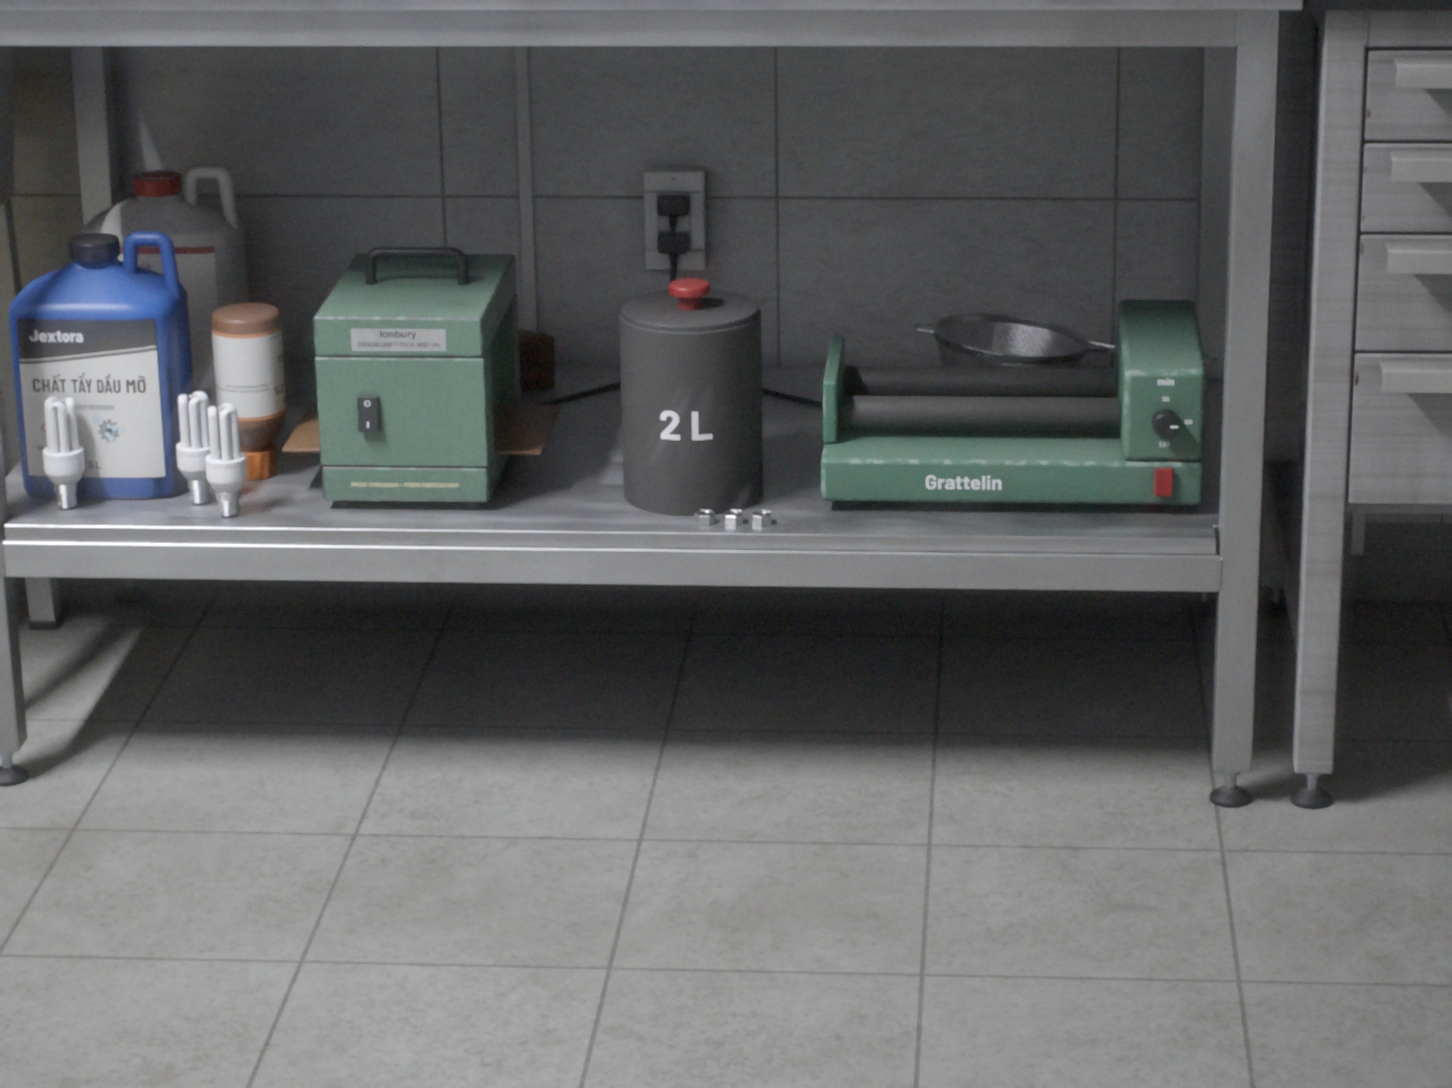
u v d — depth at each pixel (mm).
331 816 3787
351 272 3897
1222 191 4134
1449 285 3570
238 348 3842
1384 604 4339
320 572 3765
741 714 4038
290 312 4341
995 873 3626
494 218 4282
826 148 4222
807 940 3487
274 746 3971
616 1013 3346
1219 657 3718
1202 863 3641
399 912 3561
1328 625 3697
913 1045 3276
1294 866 3631
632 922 3531
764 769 3888
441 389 3750
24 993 3404
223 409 3747
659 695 4096
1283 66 4080
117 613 4377
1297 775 3850
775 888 3600
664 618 4332
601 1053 3271
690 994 3381
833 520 3751
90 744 3984
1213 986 3380
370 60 4229
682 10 3536
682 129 4228
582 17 3546
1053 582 3705
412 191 4278
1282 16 4061
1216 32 3502
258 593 4437
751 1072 3232
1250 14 3493
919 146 4212
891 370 3911
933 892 3586
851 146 4219
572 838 3724
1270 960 3430
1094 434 3819
